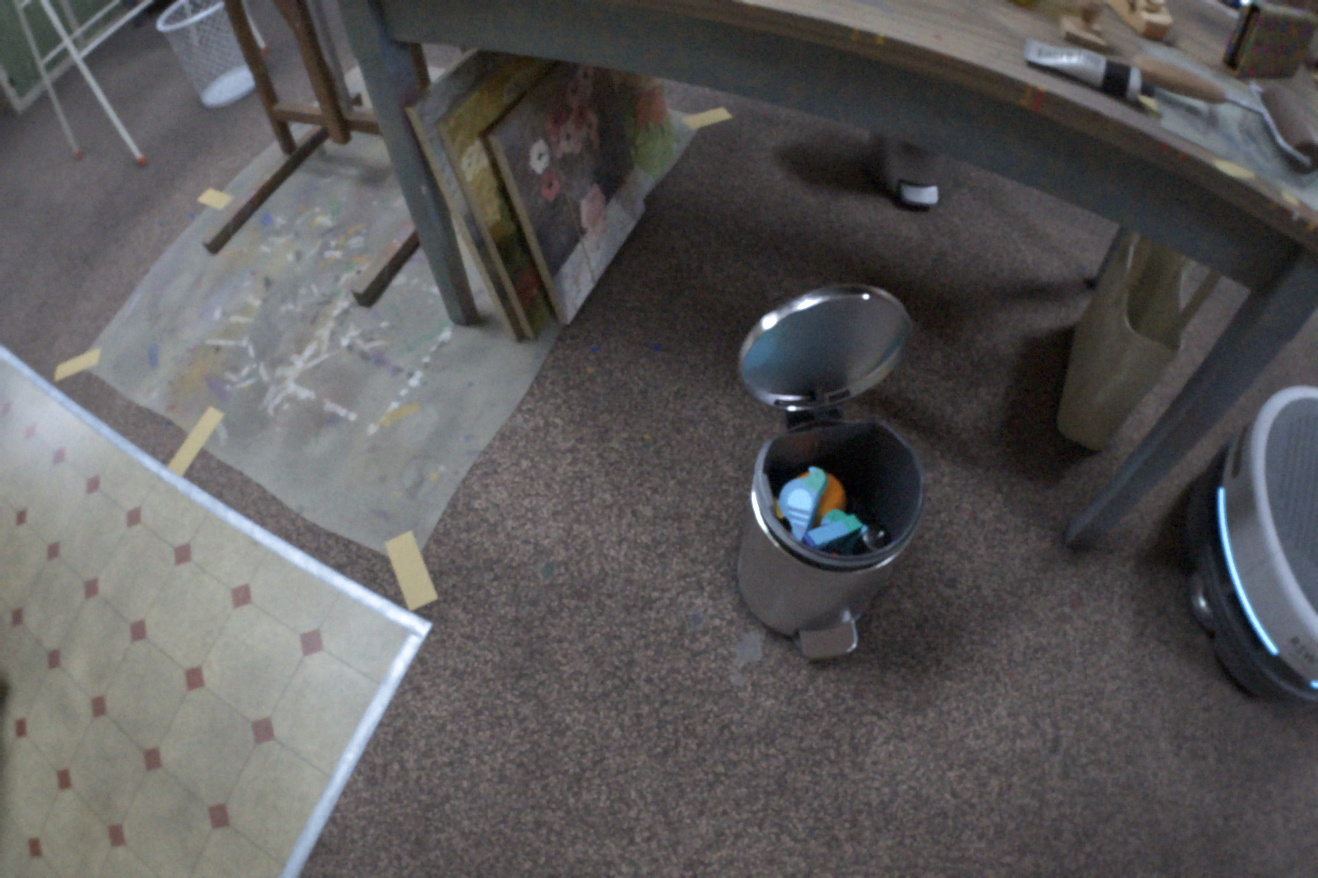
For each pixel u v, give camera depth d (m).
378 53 0.859
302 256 1.505
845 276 1.412
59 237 1.663
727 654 1.057
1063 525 1.132
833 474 1.005
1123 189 0.610
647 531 1.159
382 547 1.155
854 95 0.682
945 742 0.972
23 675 1.019
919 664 1.034
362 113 1.446
